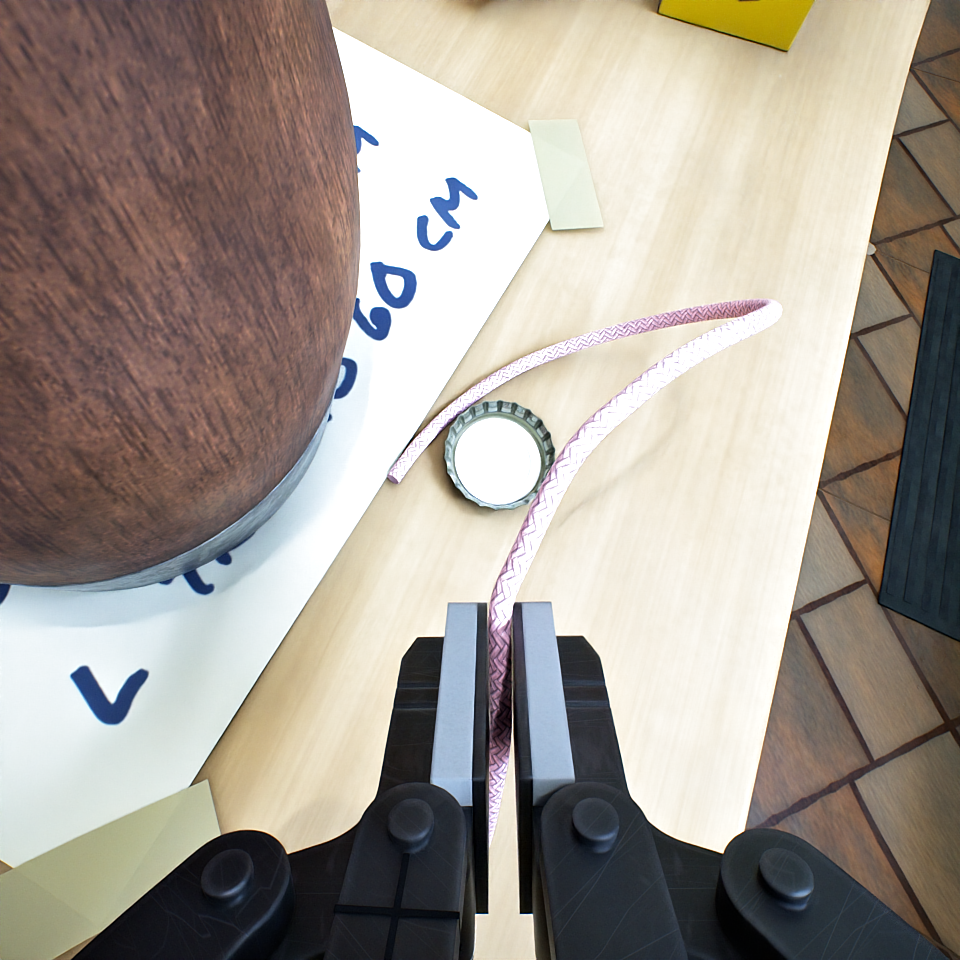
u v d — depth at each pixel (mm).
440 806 77
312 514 182
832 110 265
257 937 66
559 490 108
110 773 155
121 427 98
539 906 77
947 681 1006
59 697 159
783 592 190
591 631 180
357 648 172
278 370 116
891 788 941
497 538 187
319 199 111
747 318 127
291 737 163
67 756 155
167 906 68
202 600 171
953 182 1398
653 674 177
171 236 87
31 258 77
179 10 74
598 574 186
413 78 246
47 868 147
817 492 1101
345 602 176
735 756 172
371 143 232
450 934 65
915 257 1313
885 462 1135
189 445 109
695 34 274
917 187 1384
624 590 185
